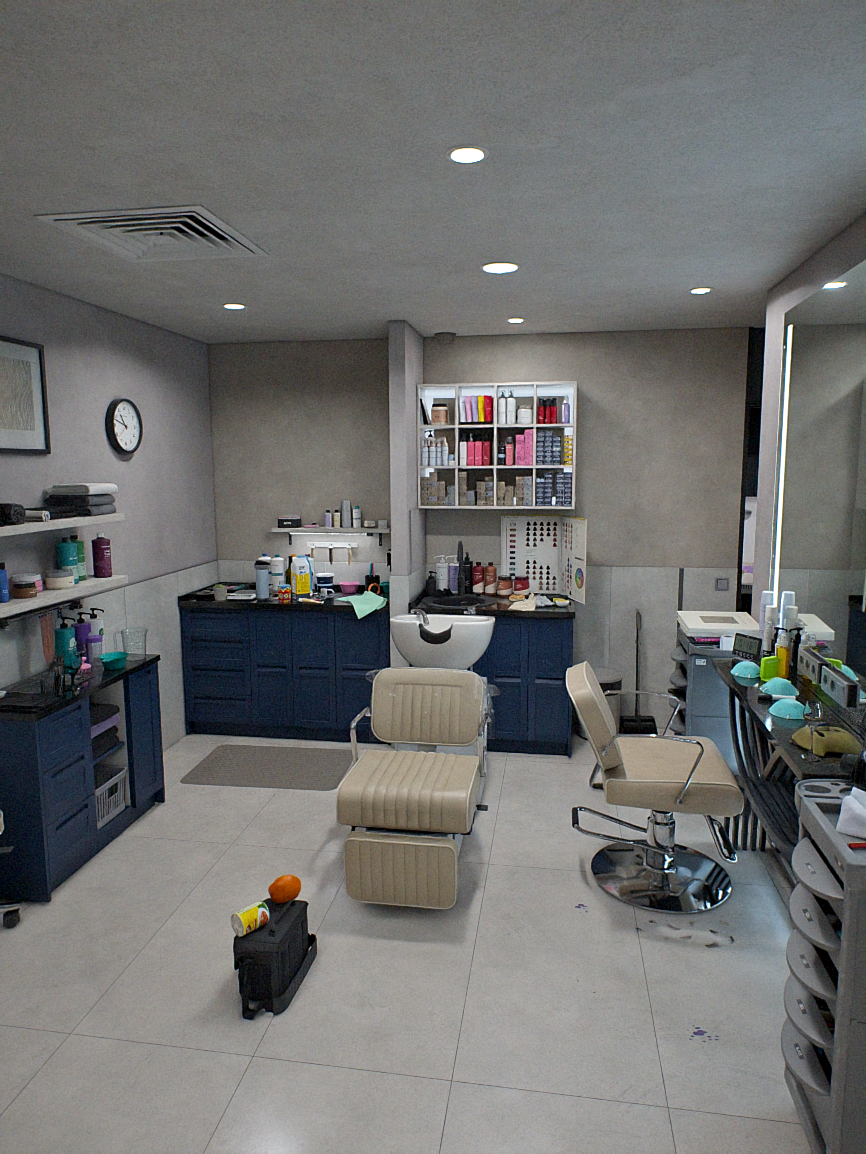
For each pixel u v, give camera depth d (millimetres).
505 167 2126
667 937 2825
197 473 5080
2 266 3156
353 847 2901
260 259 3067
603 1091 2135
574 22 1428
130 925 2915
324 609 4664
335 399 5110
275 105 1752
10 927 2899
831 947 1719
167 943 2804
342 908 3020
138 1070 2217
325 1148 1961
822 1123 1825
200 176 2181
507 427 4766
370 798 2930
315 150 2005
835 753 2269
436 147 1989
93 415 3932
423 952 2746
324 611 4687
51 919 2956
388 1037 2340
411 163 2095
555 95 1711
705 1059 2247
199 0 1355
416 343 4740
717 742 3739
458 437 4787
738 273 3333
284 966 2491
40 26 1432
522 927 2891
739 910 2993
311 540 5267
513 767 4412
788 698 2638
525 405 4893
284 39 1480
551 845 3510
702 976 2610
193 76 1620
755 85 1670
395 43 1496
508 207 2459
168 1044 2316
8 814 3024
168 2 1360
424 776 3071
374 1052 2280
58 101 1728
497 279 3420
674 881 3136
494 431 4712
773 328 3576
